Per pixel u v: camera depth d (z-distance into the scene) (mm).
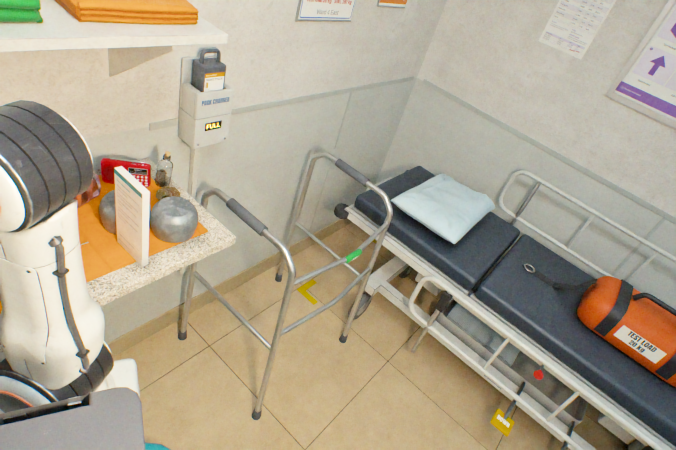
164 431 1549
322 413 1776
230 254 1947
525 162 2176
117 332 1645
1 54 866
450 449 1819
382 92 2179
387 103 2290
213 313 1996
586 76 1890
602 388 1527
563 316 1695
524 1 1942
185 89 1216
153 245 1021
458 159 2396
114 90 1090
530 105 2072
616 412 1503
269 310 2103
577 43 1869
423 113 2435
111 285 906
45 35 652
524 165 2184
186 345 1832
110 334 1620
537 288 1790
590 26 1820
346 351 2050
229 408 1680
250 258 2107
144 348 1767
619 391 1493
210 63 1203
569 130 2003
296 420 1721
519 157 2186
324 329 2112
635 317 1585
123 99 1122
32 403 544
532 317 1634
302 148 1906
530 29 1964
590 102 1914
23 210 369
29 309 467
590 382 1561
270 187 1887
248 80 1424
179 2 862
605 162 1955
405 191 2091
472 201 1989
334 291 2330
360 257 2613
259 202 1887
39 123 383
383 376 2002
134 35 749
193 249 1052
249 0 1248
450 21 2173
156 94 1189
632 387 1500
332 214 2561
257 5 1280
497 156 2254
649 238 1948
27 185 361
